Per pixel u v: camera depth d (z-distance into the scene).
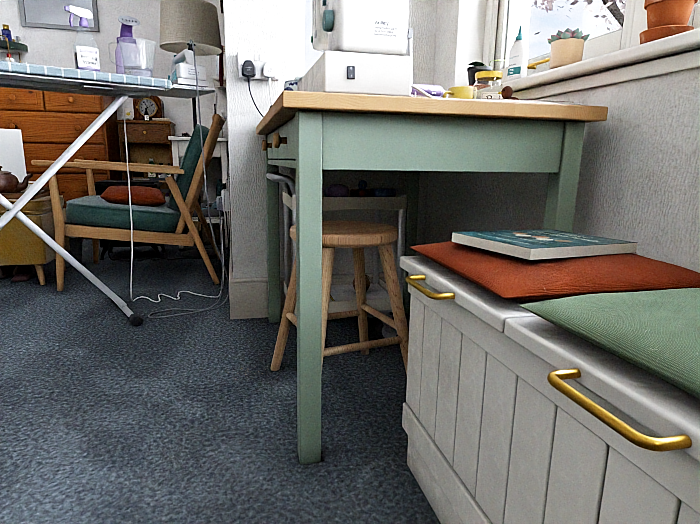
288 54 1.847
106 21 3.770
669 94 0.877
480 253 0.730
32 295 2.171
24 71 1.462
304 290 0.919
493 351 0.618
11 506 0.868
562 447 0.500
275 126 1.301
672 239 0.881
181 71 1.789
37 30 3.678
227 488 0.924
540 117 0.932
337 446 1.066
